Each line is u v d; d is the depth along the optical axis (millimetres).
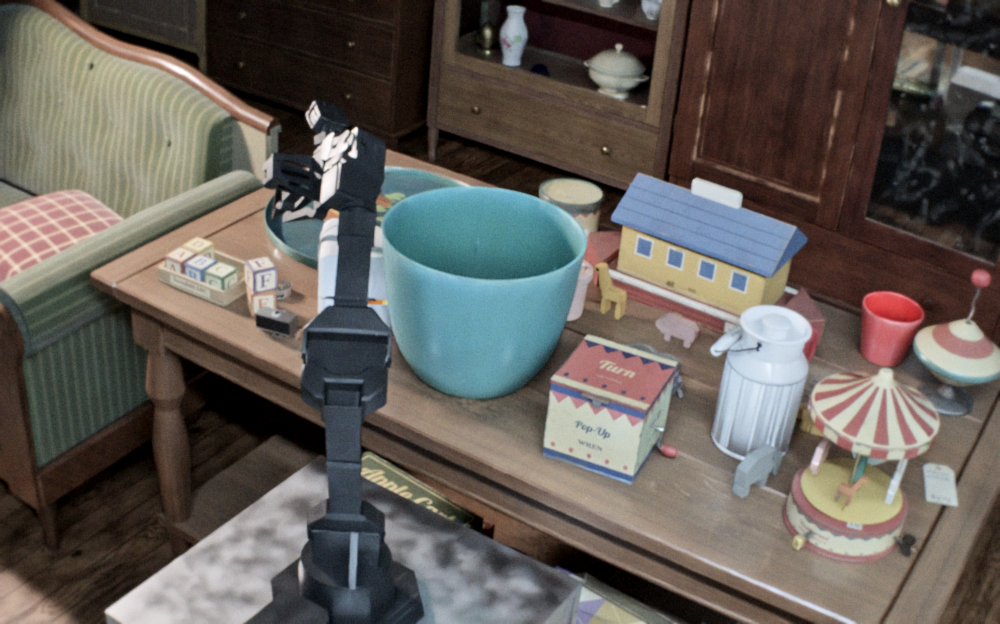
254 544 1790
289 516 1852
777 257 2036
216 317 2039
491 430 1836
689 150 3671
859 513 1628
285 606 1612
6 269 2507
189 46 4861
